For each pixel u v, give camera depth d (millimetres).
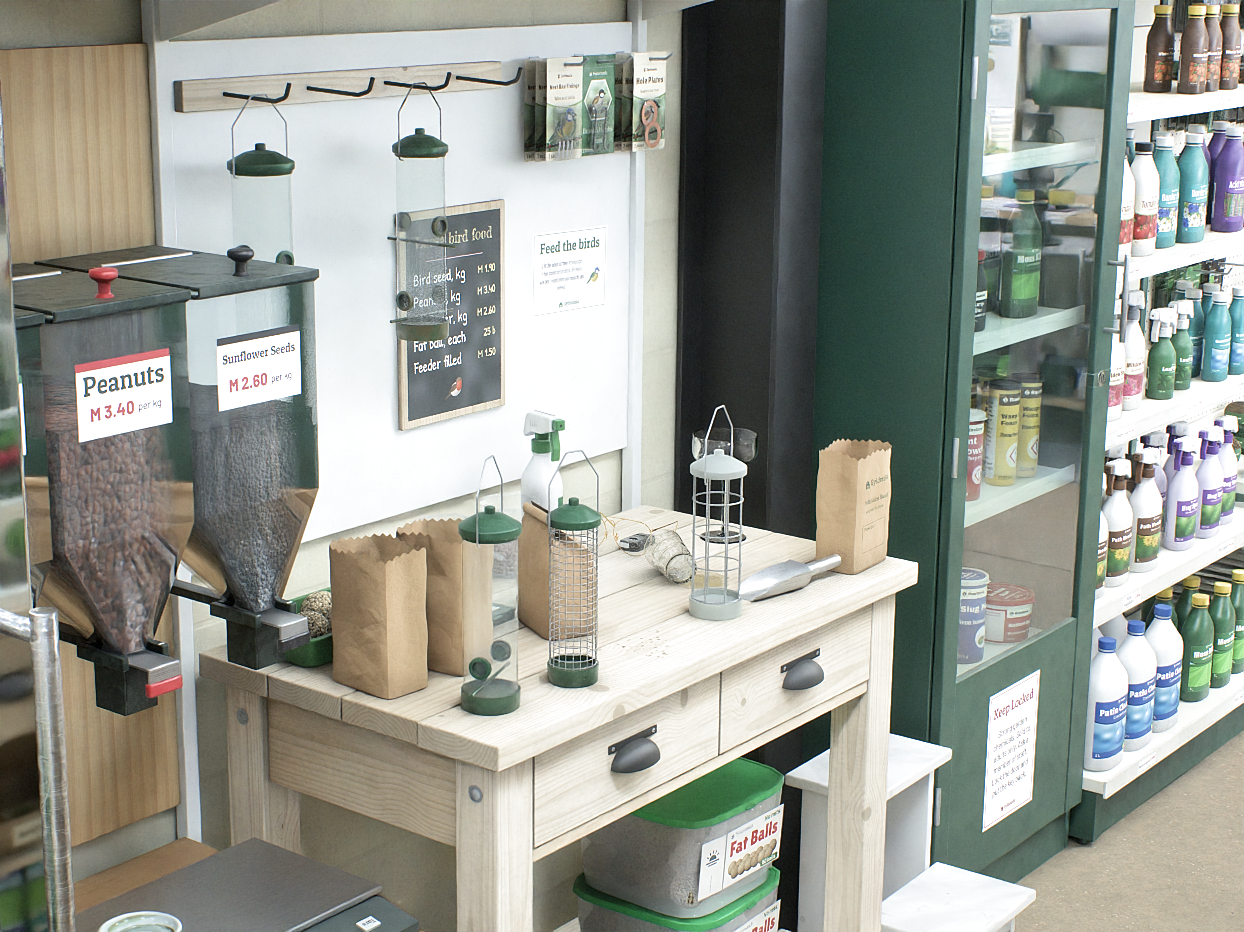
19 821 1715
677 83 3592
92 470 2334
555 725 2636
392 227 3077
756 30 3551
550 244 3366
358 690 2737
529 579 2961
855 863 3387
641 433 3669
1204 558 4749
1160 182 4452
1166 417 4554
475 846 2644
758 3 3539
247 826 2913
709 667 2892
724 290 3691
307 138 2916
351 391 3063
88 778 2788
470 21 3162
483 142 3203
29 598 1688
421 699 2707
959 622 4020
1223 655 4883
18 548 1671
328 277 2990
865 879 3396
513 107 3245
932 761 3689
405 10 3050
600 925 3362
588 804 2760
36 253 2591
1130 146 4639
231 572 2531
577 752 2723
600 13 3400
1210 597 5305
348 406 3063
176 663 2407
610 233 3485
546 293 3378
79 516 2329
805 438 3697
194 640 2919
